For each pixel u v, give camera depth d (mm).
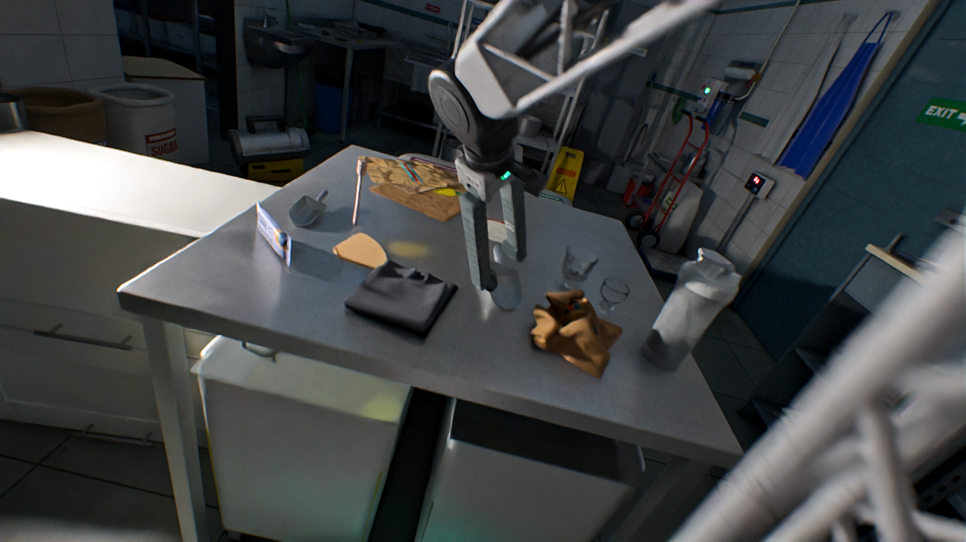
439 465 882
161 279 659
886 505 99
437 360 662
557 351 753
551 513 883
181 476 865
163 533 1082
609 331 827
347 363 644
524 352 734
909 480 1306
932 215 1930
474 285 880
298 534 1036
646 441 663
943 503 1320
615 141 4835
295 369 1054
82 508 1083
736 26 4078
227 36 3025
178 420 777
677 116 4763
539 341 759
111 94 2056
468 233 657
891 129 2244
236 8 2952
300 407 793
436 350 681
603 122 4748
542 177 530
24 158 1012
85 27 1978
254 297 678
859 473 169
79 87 2027
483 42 351
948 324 91
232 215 1033
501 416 1123
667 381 768
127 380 1147
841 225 2388
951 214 1825
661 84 4953
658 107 5076
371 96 4972
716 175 3705
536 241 1156
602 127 4775
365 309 686
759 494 125
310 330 647
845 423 107
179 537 1084
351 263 832
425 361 654
